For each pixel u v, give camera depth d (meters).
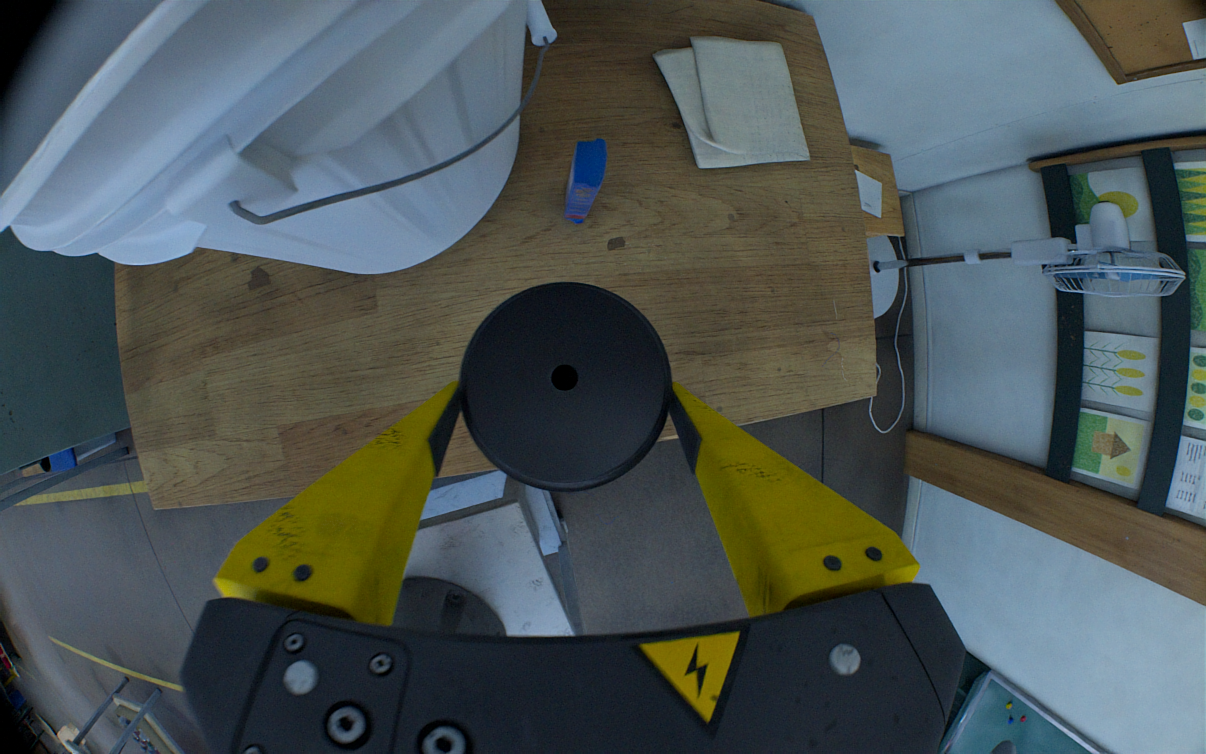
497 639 0.057
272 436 0.334
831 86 0.414
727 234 0.413
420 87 0.105
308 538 0.072
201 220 0.076
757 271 0.427
